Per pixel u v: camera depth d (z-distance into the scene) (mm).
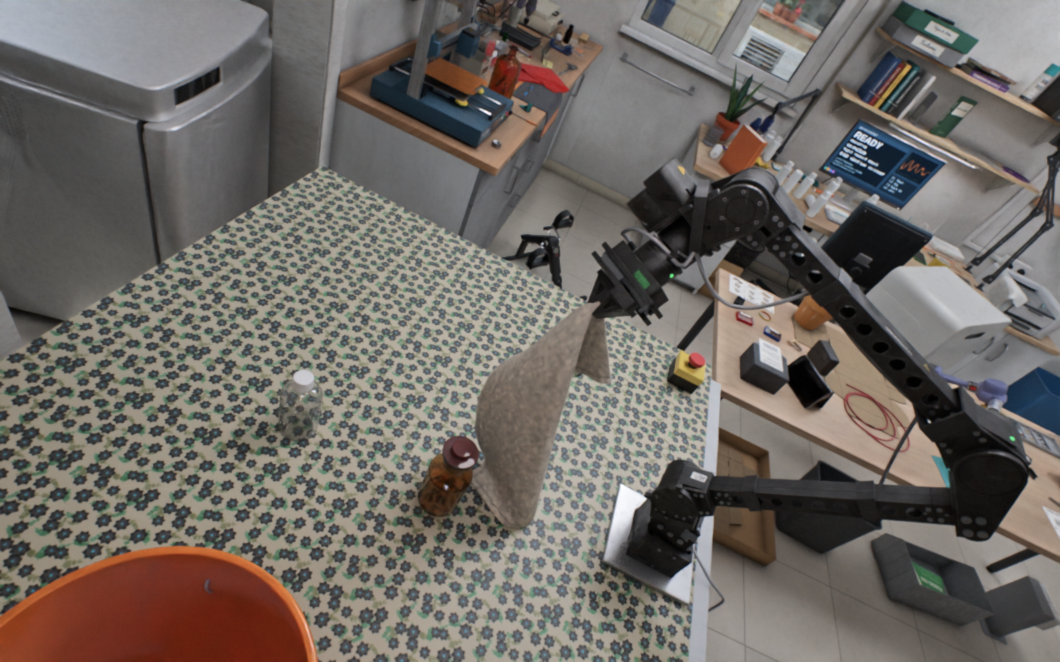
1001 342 3237
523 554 883
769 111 3279
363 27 1783
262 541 763
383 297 1170
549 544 910
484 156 1823
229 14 1685
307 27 1621
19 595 635
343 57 1753
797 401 1710
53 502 709
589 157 3765
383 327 1111
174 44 1456
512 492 880
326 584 754
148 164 1422
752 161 2835
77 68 1256
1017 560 2502
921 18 2611
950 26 2601
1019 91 2886
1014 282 3137
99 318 909
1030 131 2976
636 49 3282
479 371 1120
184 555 481
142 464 778
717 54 3199
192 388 881
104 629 506
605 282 698
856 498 711
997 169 2934
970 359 3356
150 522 732
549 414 778
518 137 2014
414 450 943
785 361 1704
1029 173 3093
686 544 886
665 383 1298
